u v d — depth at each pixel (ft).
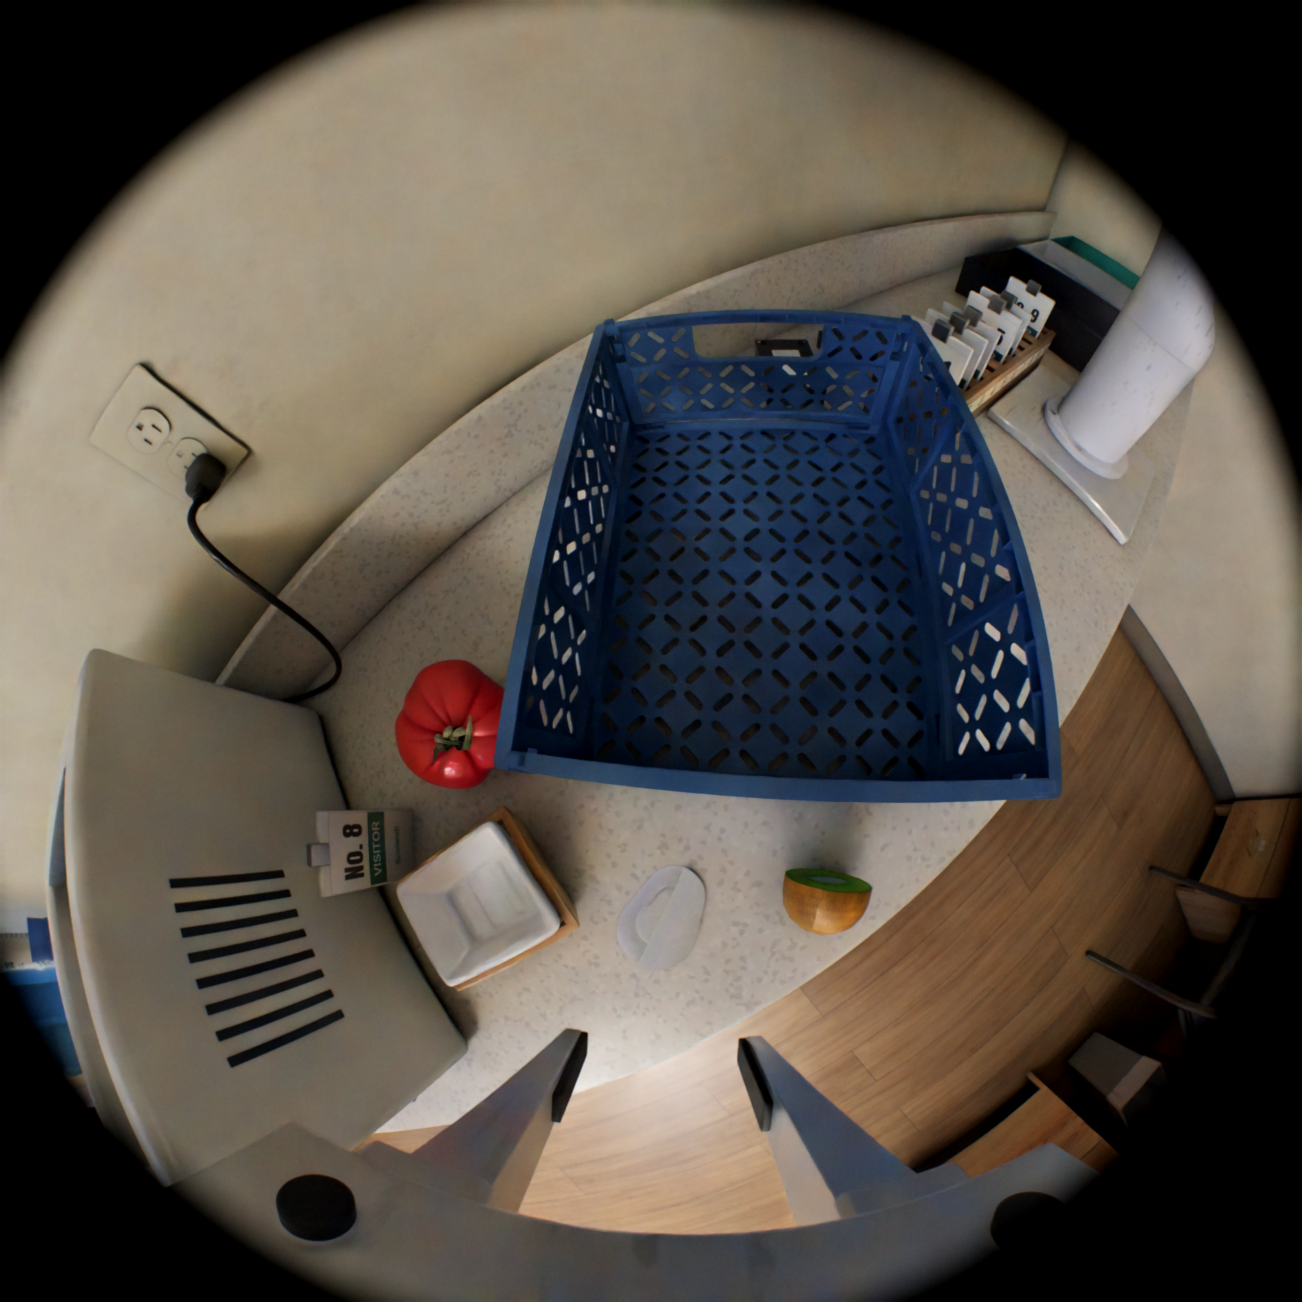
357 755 1.109
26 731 0.433
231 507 0.733
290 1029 0.433
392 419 0.891
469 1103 0.716
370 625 1.243
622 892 0.834
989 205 0.912
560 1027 0.758
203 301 0.345
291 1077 0.356
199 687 0.730
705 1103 2.627
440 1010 0.781
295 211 0.330
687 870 0.808
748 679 0.905
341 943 0.698
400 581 1.209
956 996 2.387
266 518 0.835
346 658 1.234
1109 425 0.603
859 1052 2.472
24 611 0.339
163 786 0.506
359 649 1.227
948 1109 1.899
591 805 0.907
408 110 0.266
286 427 0.703
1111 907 2.034
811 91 0.407
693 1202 2.120
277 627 0.985
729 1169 2.244
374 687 1.162
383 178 0.376
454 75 0.233
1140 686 2.528
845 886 0.619
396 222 0.478
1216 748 1.666
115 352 0.265
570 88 0.340
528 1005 0.791
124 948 0.254
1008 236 1.039
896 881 0.699
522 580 1.128
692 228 0.817
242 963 0.449
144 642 0.730
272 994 0.457
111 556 0.518
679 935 0.771
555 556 1.125
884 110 0.452
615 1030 0.733
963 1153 1.405
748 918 0.757
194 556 0.729
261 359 0.535
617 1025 0.736
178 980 0.310
